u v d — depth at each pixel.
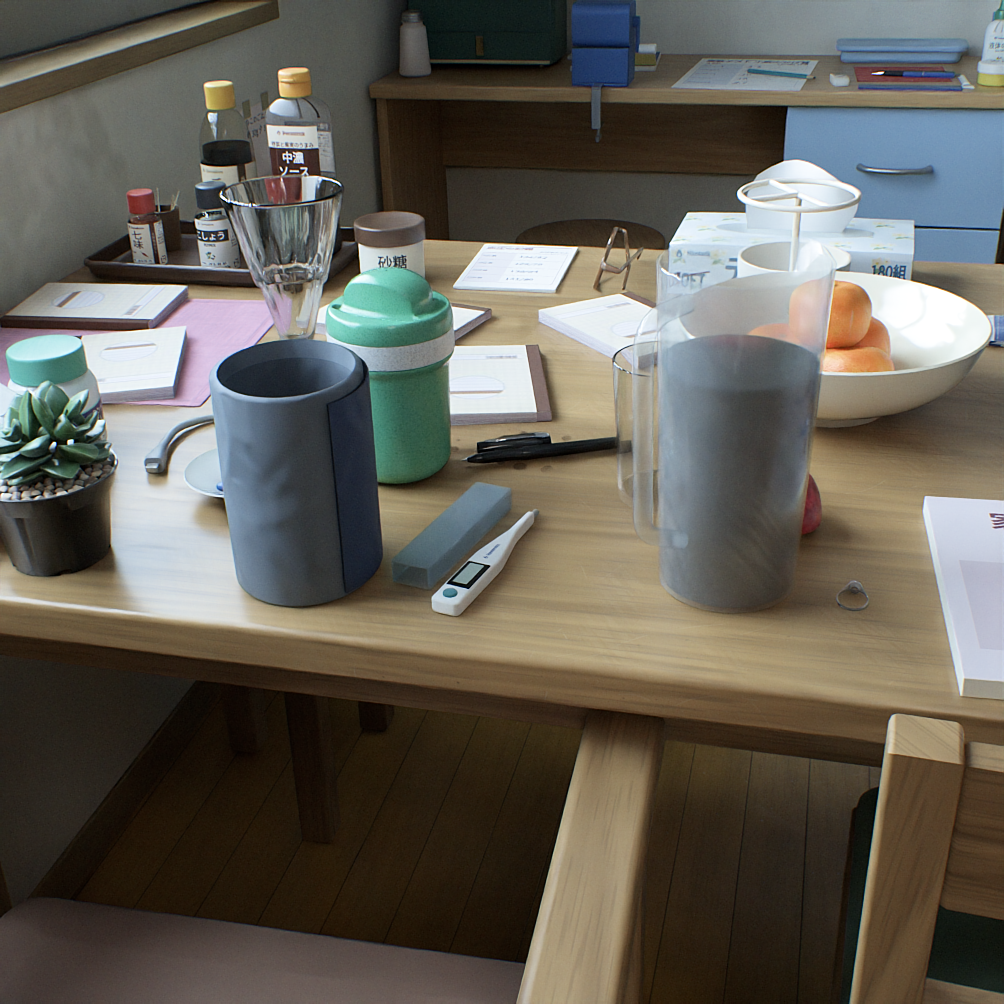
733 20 2.442
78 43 1.526
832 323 0.975
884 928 0.543
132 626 0.786
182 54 1.644
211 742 1.803
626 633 0.749
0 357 1.173
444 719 1.835
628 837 0.682
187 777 1.738
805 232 1.278
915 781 0.495
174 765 1.761
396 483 0.918
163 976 0.871
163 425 1.032
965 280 1.297
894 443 0.966
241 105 1.819
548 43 2.303
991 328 0.973
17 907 0.937
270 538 0.761
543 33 2.298
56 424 0.802
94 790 1.590
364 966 0.876
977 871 0.518
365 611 0.777
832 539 0.840
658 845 1.598
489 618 0.767
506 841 1.611
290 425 0.727
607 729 0.764
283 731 1.821
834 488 0.904
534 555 0.832
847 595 0.779
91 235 1.476
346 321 0.864
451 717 1.839
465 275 1.344
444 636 0.751
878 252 1.215
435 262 1.400
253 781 1.727
